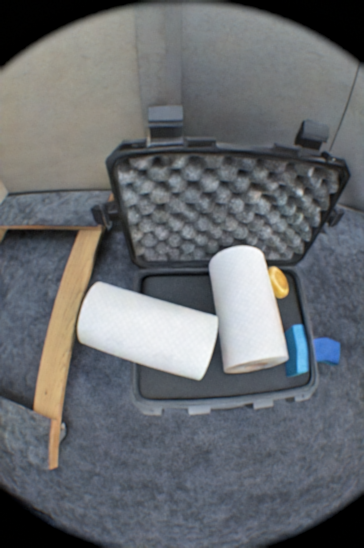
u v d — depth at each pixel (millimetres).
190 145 331
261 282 481
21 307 694
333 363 598
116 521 406
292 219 470
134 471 494
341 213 457
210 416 570
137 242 543
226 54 483
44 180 749
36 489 424
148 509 436
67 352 524
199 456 519
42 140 591
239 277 485
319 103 552
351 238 831
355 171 736
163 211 460
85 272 618
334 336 660
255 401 469
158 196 416
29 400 563
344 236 834
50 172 715
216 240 547
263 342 416
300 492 442
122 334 414
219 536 385
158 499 455
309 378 497
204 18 374
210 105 660
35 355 628
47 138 586
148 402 470
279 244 553
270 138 730
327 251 798
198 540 379
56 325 552
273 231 531
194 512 434
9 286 727
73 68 387
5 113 474
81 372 615
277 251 561
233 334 445
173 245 531
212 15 361
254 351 411
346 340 652
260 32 387
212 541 375
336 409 556
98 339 421
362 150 643
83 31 291
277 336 430
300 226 489
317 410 561
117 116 529
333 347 617
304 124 296
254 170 374
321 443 512
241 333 435
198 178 384
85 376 610
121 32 309
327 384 594
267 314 446
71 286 599
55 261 771
